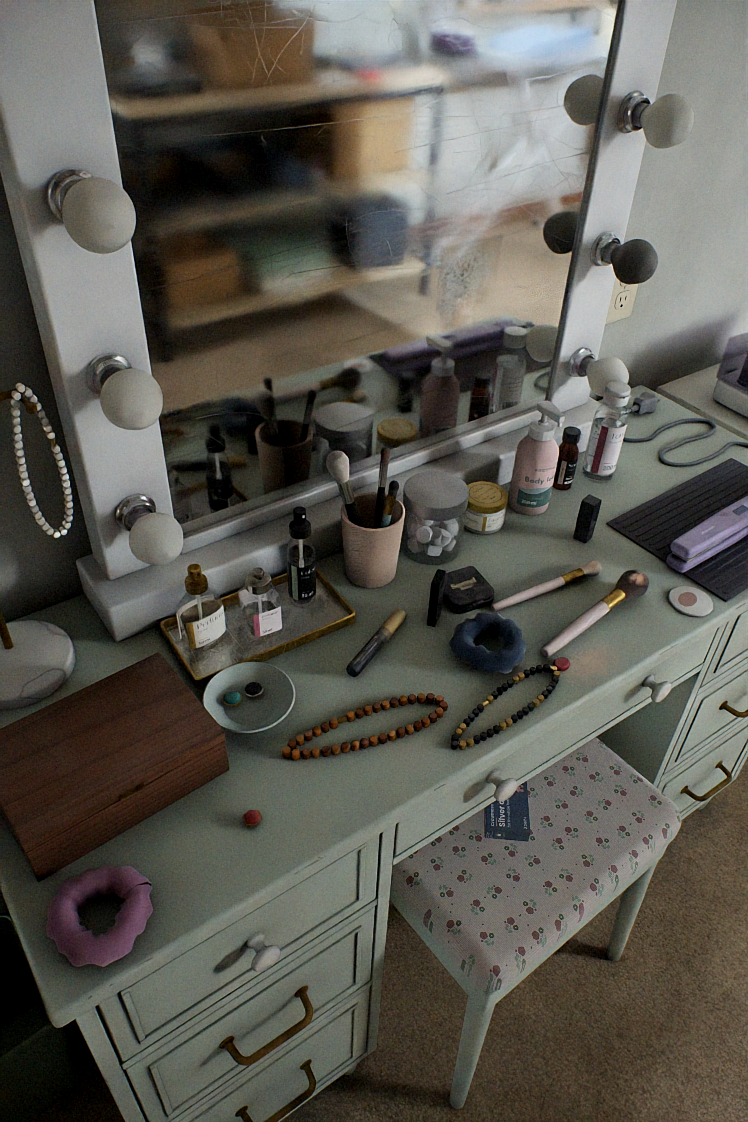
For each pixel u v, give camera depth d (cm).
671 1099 130.5
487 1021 110.9
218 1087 97.8
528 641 99.9
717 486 125.9
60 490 96.8
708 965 146.7
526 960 103.4
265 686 92.3
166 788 79.4
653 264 109.5
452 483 108.1
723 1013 140.6
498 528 115.8
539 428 112.1
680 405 151.7
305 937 87.9
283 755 85.7
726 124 128.8
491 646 99.1
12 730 80.0
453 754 86.9
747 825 168.6
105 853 77.1
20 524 96.2
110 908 73.1
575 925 113.4
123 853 77.2
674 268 141.4
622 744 135.7
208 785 83.1
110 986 68.5
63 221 67.4
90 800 74.3
